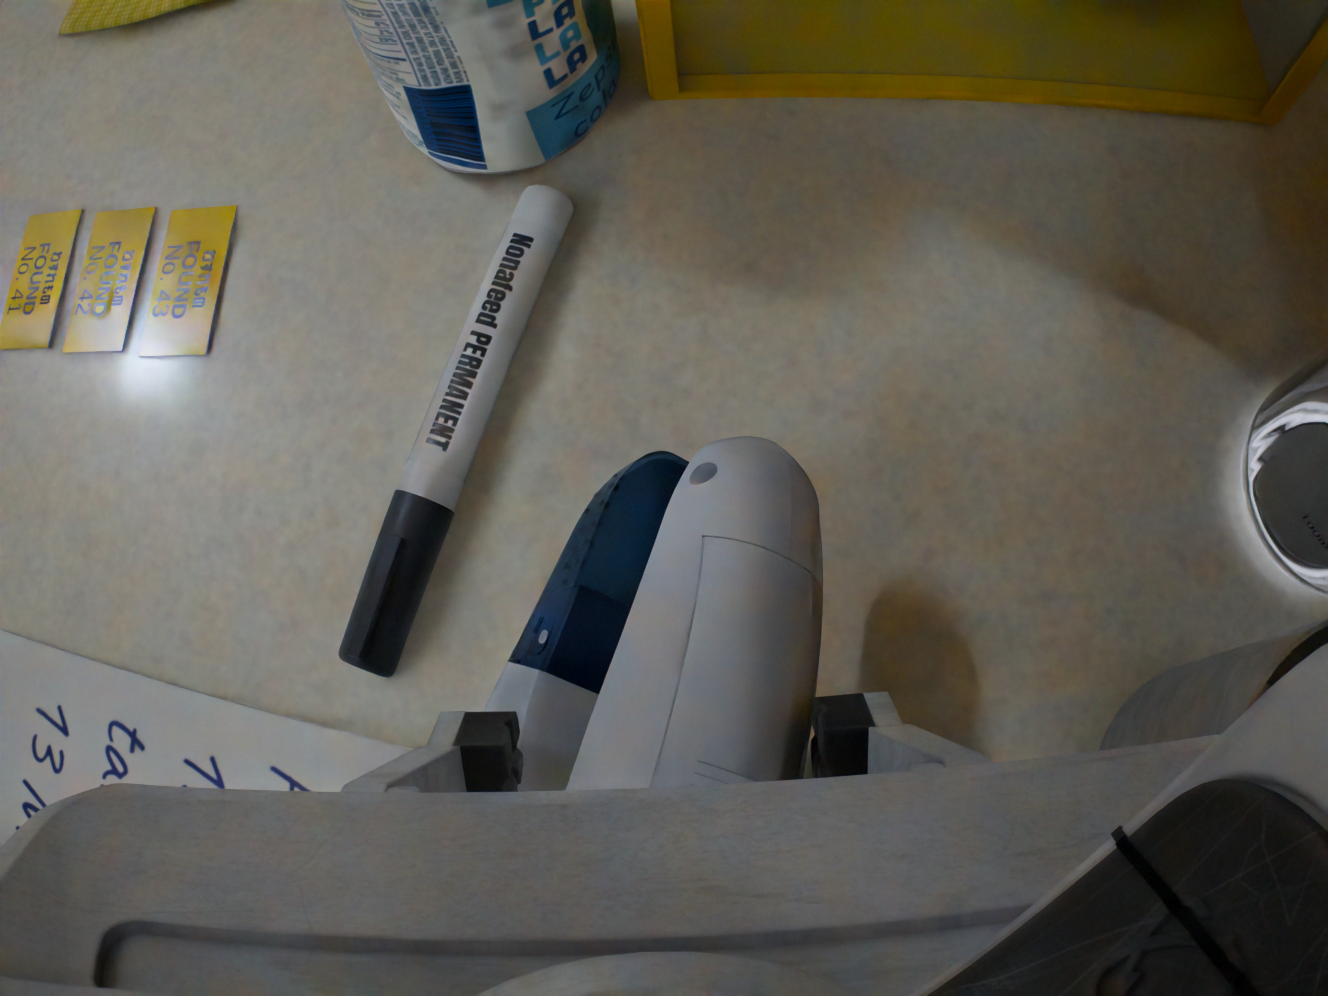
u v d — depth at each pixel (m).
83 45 0.330
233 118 0.316
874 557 0.277
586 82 0.280
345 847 0.138
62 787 0.263
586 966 0.096
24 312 0.302
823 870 0.132
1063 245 0.295
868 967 0.116
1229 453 0.280
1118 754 0.155
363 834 0.141
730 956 0.098
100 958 0.111
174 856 0.133
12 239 0.311
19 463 0.292
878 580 0.276
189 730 0.266
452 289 0.298
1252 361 0.286
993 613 0.273
